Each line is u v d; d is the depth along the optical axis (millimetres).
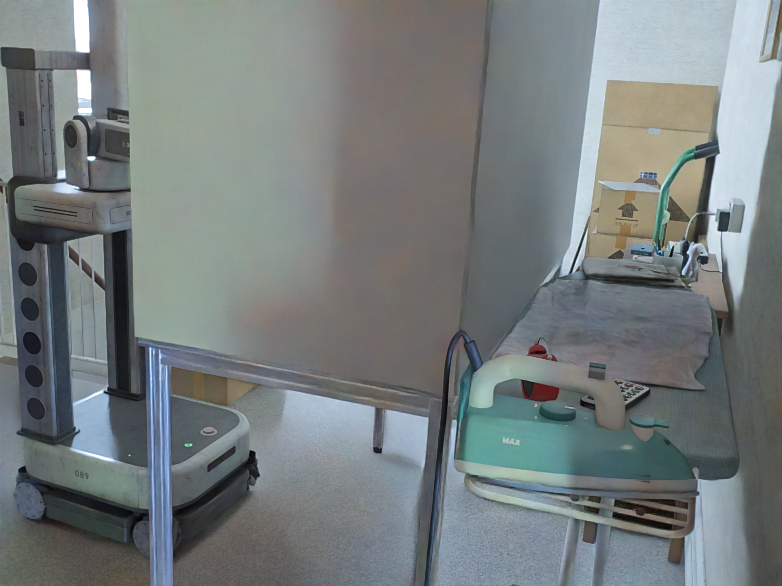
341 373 1343
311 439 2950
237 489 2427
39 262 2114
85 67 2134
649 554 2354
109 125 1898
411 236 1245
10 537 2250
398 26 1177
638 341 1381
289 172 1290
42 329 2164
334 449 2884
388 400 1351
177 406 2526
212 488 2285
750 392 1690
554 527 2466
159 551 1595
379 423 2842
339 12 1202
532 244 1789
